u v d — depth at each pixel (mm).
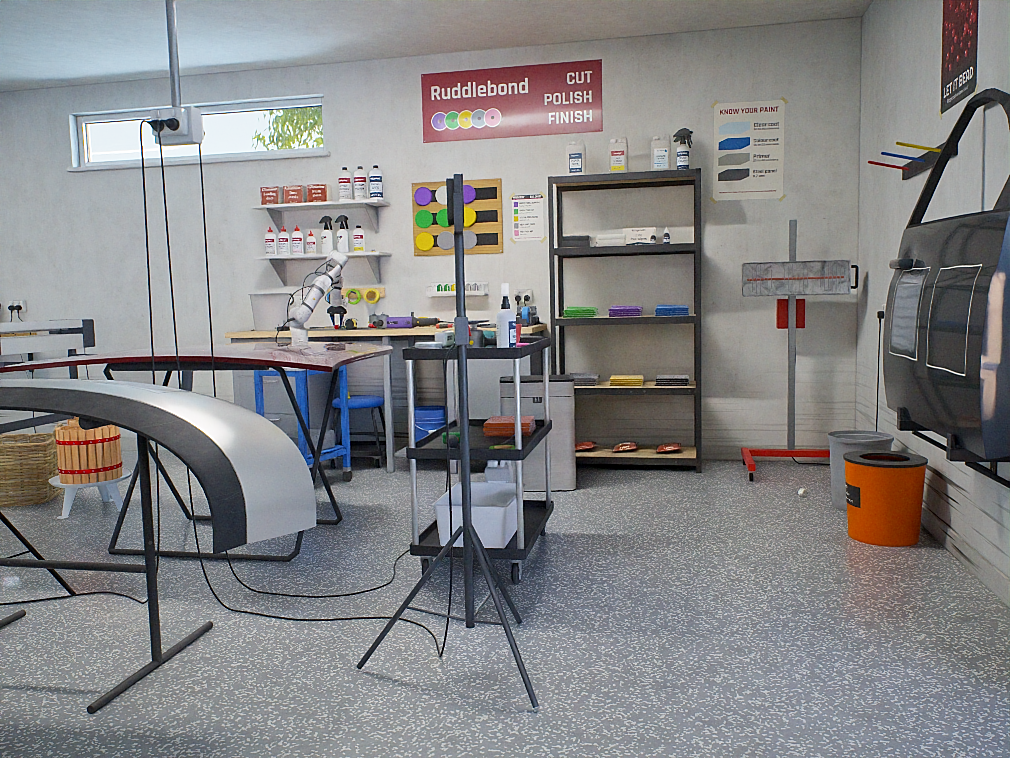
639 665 2381
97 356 3385
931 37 3564
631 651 2476
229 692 2277
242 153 5825
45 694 2292
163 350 3495
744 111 5050
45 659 2520
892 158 4208
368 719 2111
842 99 4933
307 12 4581
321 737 2030
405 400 5678
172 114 2768
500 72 5327
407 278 5590
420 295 5583
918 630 2577
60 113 6001
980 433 2173
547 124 5298
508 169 5379
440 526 3128
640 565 3260
